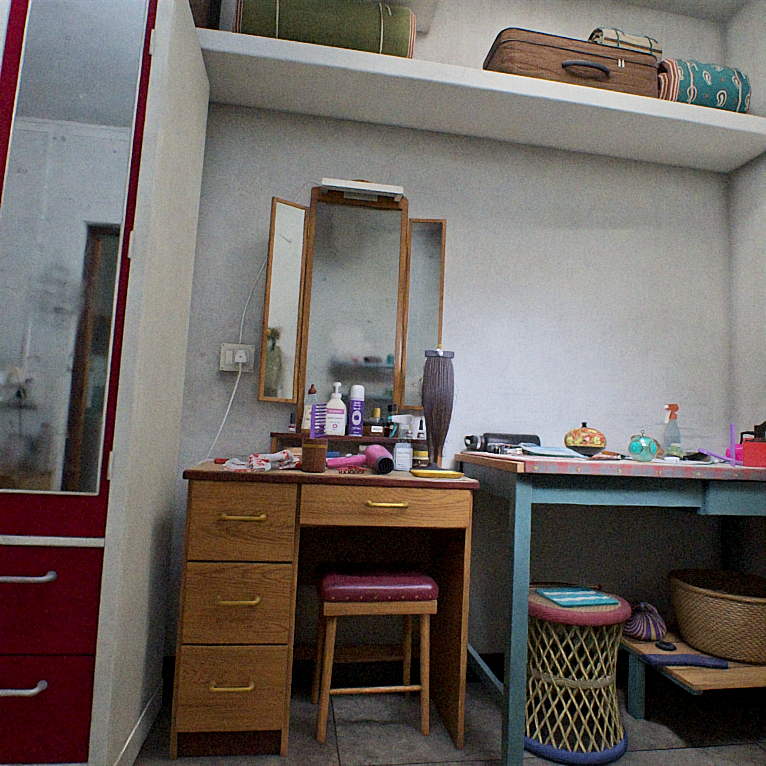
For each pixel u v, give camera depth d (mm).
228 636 1421
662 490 1498
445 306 2042
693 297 2211
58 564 1161
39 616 1147
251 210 1958
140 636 1372
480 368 2044
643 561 2083
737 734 1638
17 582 1112
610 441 2102
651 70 1963
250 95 1907
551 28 2211
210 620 1417
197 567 1423
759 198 2116
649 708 1791
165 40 1287
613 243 2174
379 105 1934
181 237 1557
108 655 1159
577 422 2087
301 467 1557
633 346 2150
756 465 1591
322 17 1758
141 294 1231
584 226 2160
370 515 1504
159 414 1439
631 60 1953
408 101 1902
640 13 2286
